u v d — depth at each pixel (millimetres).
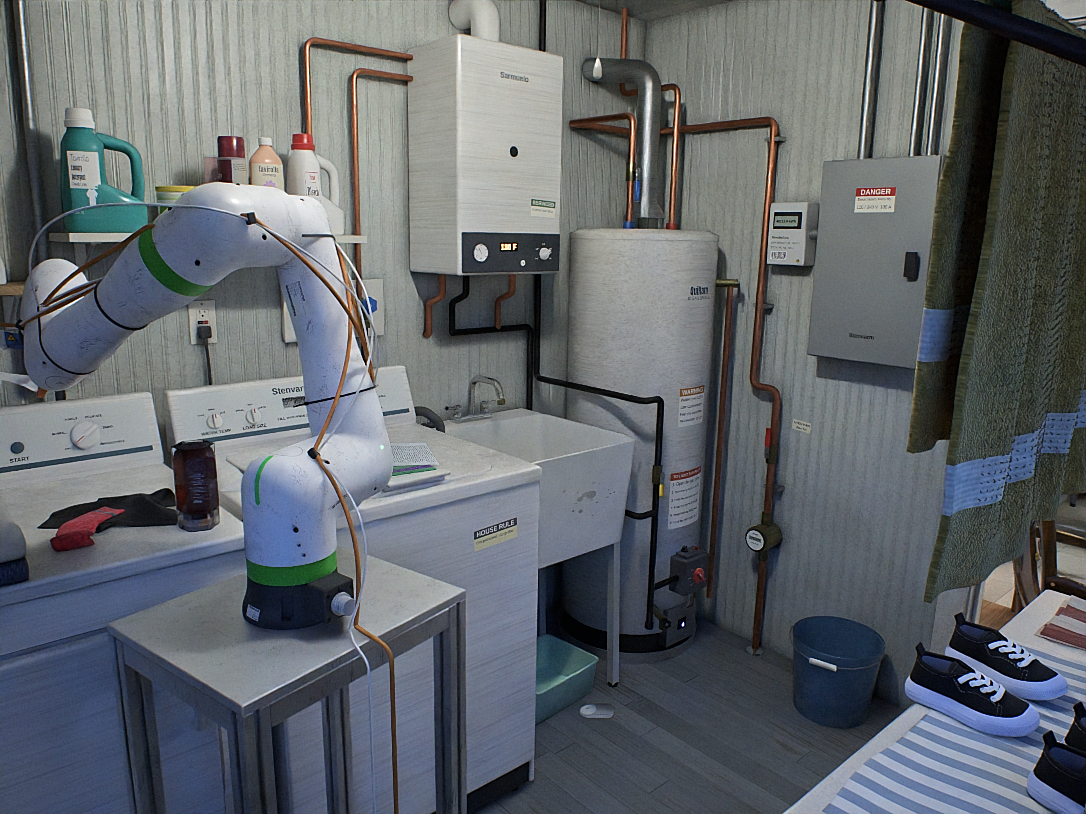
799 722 2451
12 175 1745
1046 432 539
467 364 2680
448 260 2295
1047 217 461
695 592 2923
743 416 2855
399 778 1808
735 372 2857
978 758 885
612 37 2857
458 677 1324
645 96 2592
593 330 2609
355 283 2332
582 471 2304
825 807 806
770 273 2696
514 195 2349
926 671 982
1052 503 558
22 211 1770
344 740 1549
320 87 2179
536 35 2632
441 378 2620
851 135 2418
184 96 1953
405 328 2495
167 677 1074
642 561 2705
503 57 2238
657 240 2476
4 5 1678
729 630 3025
